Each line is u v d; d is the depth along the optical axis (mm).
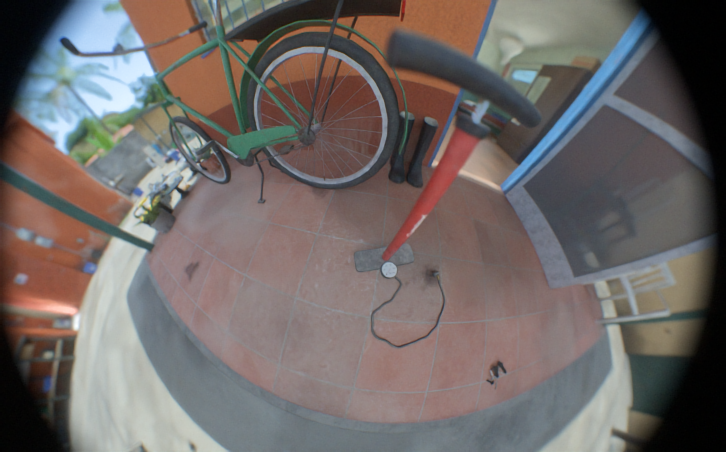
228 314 379
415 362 321
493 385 195
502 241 559
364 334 388
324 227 605
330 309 434
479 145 1393
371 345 367
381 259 517
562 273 276
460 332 358
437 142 688
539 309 311
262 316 399
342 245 562
